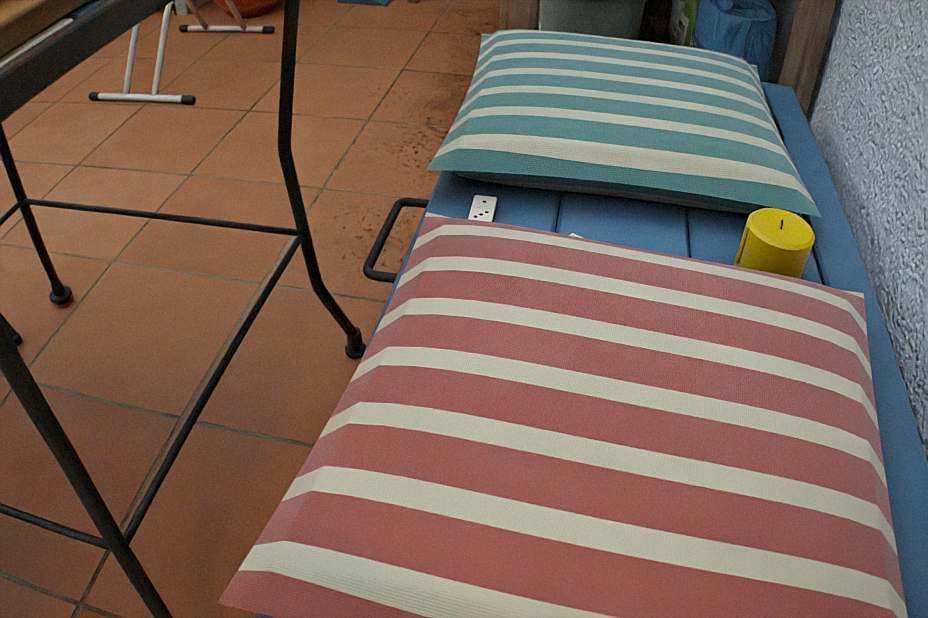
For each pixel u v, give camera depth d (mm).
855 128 865
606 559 353
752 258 592
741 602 334
